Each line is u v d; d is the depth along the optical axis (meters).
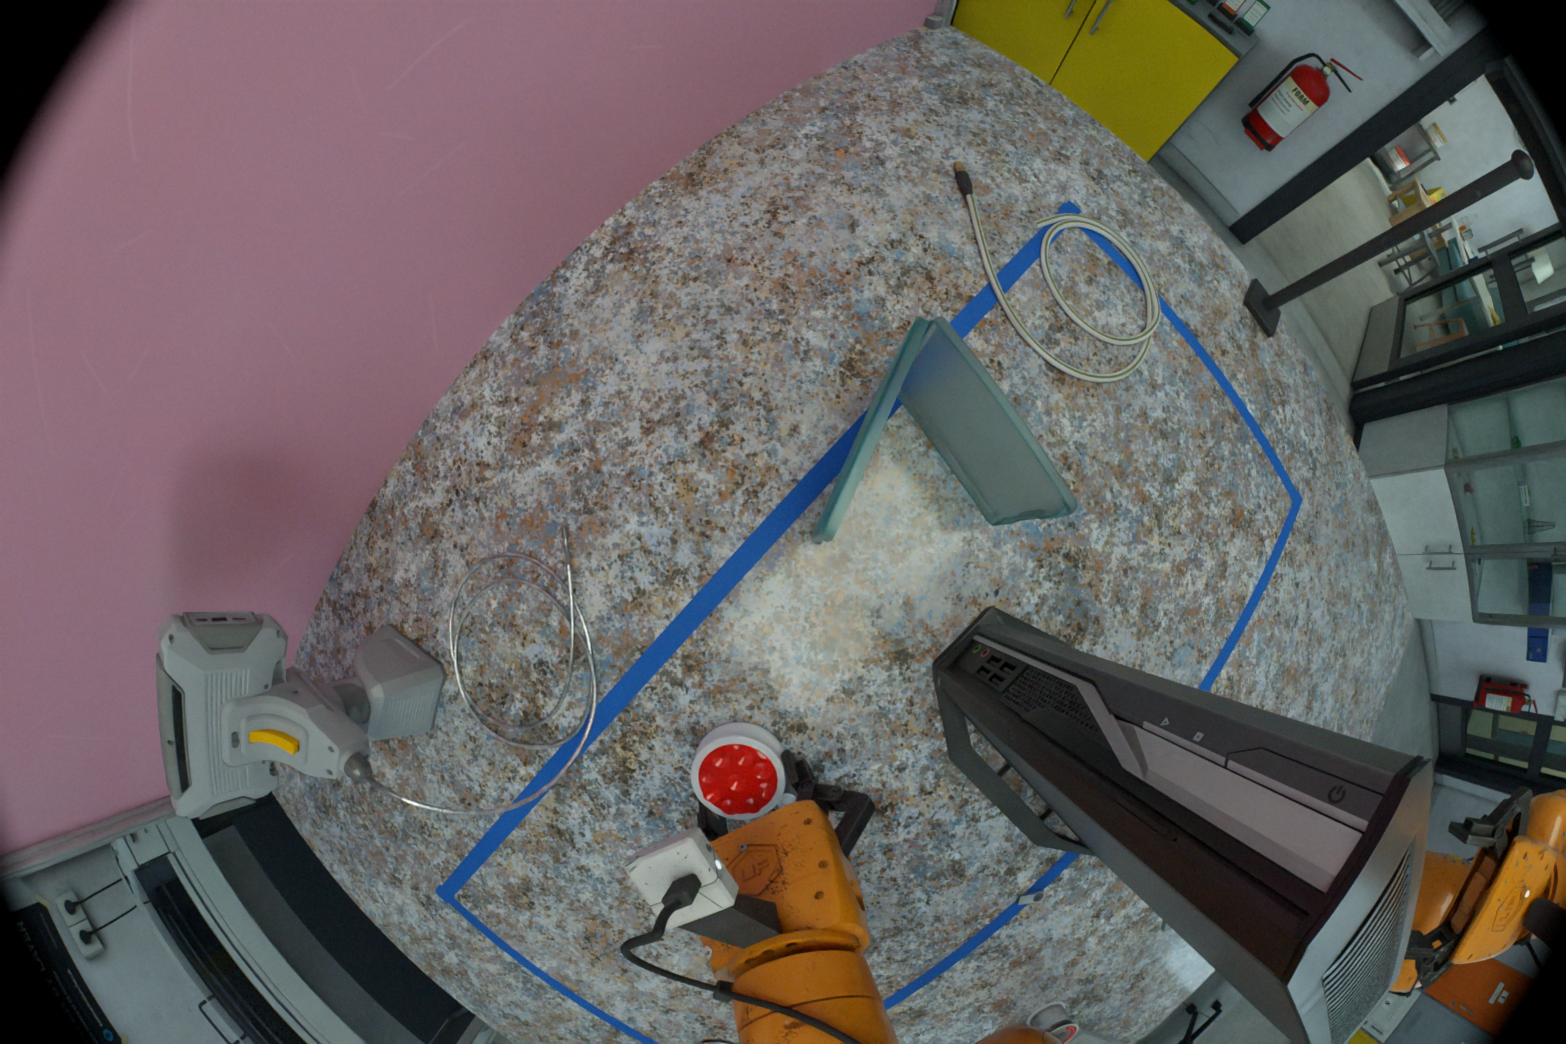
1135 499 0.377
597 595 0.373
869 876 0.365
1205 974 0.354
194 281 0.103
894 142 0.390
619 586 0.373
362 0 0.071
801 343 0.381
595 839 0.365
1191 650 0.373
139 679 0.145
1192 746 0.120
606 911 0.362
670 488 0.376
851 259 0.384
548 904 0.361
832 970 0.170
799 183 0.387
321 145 0.125
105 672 0.104
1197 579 0.375
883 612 0.373
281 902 0.652
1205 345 0.384
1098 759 0.158
